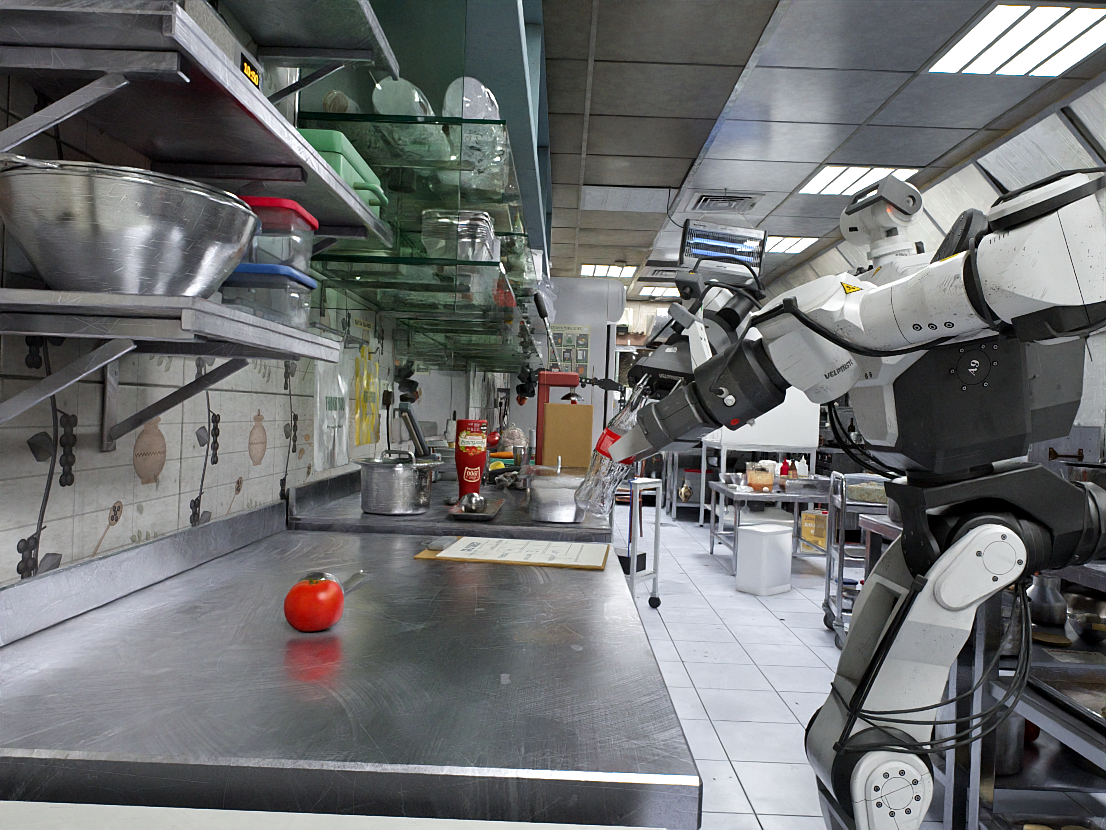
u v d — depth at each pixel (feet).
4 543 2.666
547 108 12.521
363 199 4.402
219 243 2.467
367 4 4.091
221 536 4.115
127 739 1.879
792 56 10.540
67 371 2.372
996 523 3.569
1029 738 7.407
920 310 2.352
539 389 8.674
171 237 2.333
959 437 3.444
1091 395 15.979
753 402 2.846
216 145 3.240
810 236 20.662
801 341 2.743
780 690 10.445
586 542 5.030
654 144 14.138
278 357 3.193
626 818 1.790
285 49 4.594
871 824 3.463
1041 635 7.430
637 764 1.852
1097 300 2.090
